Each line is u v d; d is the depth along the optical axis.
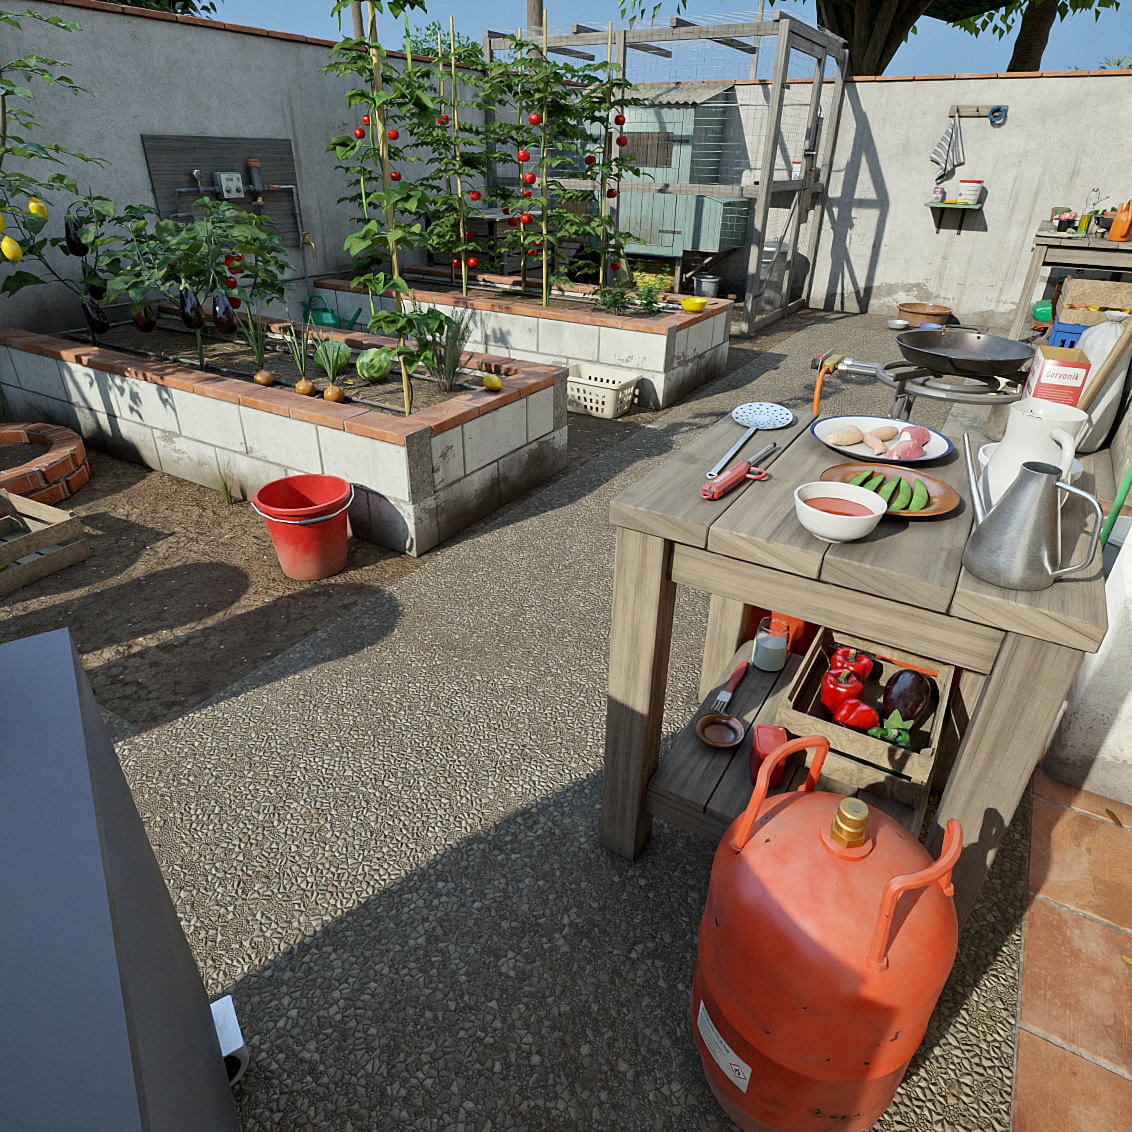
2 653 0.705
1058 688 0.892
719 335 4.498
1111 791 1.610
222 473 2.898
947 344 2.084
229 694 1.869
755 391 4.377
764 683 1.627
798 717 1.361
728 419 1.459
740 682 1.629
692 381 4.306
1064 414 0.994
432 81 5.382
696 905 1.367
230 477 2.880
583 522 2.779
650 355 3.918
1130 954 1.299
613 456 3.392
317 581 2.364
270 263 3.295
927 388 1.863
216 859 1.436
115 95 3.652
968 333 2.070
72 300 3.728
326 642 2.073
